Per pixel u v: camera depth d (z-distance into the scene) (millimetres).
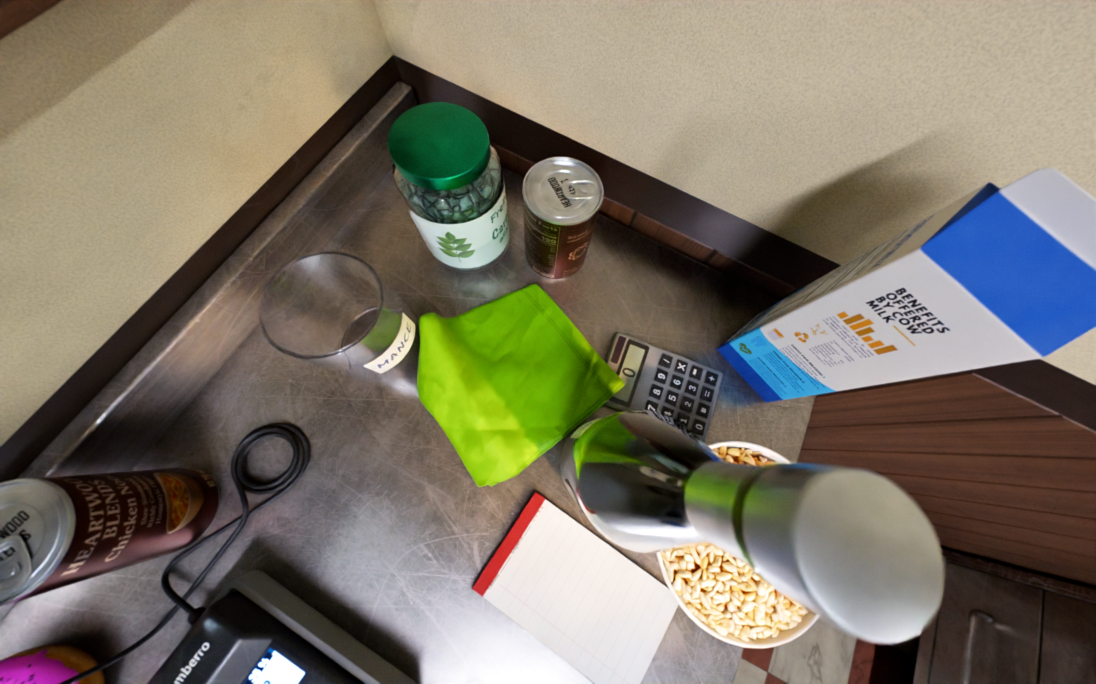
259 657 267
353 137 385
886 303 227
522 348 386
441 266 415
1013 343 187
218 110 280
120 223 260
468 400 337
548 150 415
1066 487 520
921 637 1027
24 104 200
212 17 252
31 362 253
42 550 217
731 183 341
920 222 247
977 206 188
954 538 973
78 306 261
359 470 346
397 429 359
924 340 222
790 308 307
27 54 193
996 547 880
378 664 292
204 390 355
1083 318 177
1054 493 549
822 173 293
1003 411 441
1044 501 583
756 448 313
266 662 266
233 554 318
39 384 262
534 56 322
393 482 345
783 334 313
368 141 394
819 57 231
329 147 382
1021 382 388
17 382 251
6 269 222
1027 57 191
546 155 423
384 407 364
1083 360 330
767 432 389
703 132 310
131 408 304
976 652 912
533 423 363
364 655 292
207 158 289
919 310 214
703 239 424
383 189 438
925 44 204
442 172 276
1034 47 187
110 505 245
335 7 321
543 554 332
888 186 279
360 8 341
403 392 370
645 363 388
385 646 307
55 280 244
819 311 270
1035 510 627
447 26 336
